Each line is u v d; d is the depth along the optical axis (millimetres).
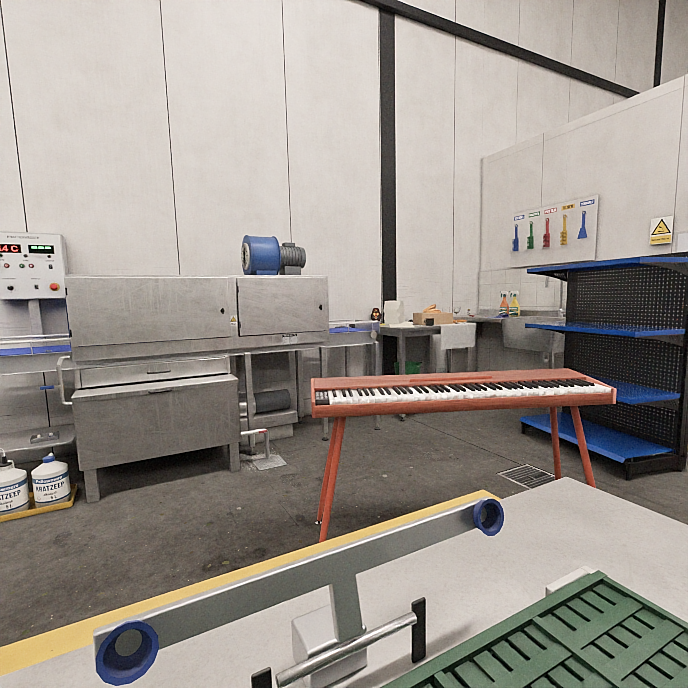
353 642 337
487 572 502
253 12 3380
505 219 4462
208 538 1959
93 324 2425
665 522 601
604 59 5519
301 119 3658
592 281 3053
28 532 2048
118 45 2971
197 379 2656
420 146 4278
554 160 3909
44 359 2406
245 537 1960
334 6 3696
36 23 2747
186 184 3273
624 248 3422
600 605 409
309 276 3054
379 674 370
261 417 3219
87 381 2440
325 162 3805
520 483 2451
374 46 3919
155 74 3098
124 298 2487
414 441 3195
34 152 2809
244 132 3441
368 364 4159
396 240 4256
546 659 348
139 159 3104
